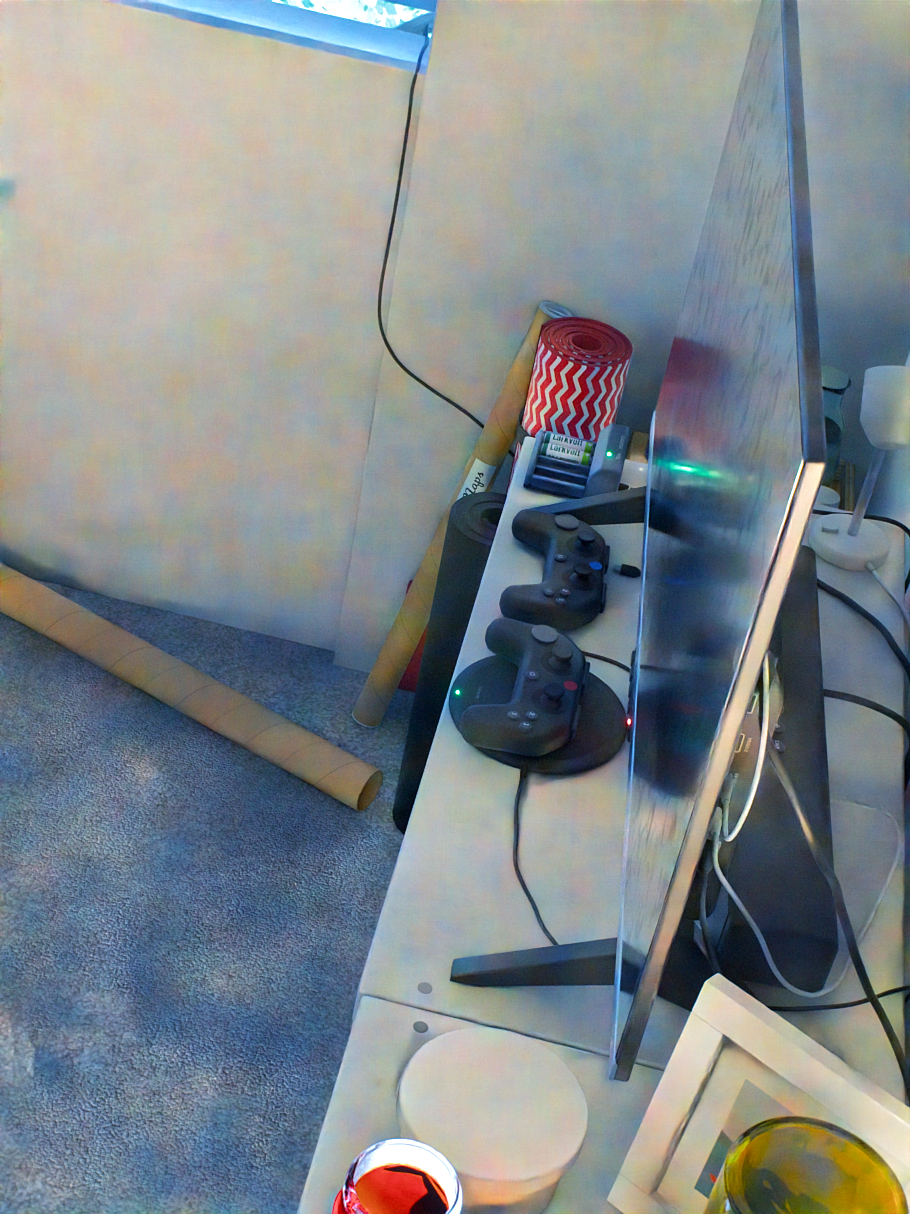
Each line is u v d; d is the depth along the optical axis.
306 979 2.429
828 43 2.267
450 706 1.653
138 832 2.582
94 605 2.936
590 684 1.702
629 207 2.423
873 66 2.273
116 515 2.869
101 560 2.921
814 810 1.533
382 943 1.441
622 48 2.314
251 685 2.847
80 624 2.805
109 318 2.684
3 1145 2.179
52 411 2.787
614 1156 1.323
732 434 1.315
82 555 2.922
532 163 2.414
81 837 2.560
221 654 2.891
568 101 2.362
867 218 2.376
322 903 2.532
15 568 2.959
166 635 2.906
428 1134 1.230
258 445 2.755
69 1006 2.342
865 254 2.402
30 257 2.653
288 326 2.639
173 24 2.431
